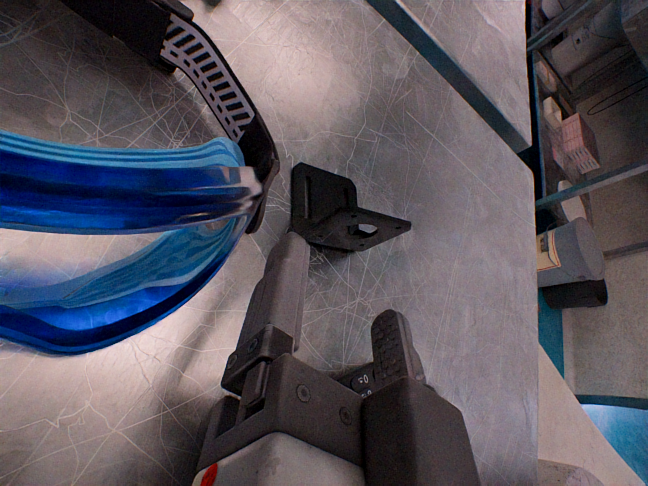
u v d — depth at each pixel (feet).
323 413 0.278
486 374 0.900
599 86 8.683
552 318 6.664
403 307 0.793
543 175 6.306
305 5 0.886
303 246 0.463
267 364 0.302
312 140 0.770
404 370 0.477
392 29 1.103
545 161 6.506
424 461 0.239
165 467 0.458
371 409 0.297
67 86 0.513
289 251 0.439
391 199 0.872
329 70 0.868
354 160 0.832
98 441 0.425
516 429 0.914
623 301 6.249
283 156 0.712
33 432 0.396
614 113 8.283
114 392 0.449
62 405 0.415
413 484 0.231
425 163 1.001
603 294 6.367
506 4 1.920
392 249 0.825
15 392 0.396
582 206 6.912
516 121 1.495
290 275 0.400
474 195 1.110
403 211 0.887
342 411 0.293
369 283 0.754
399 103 1.006
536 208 6.086
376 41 1.028
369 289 0.749
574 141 7.281
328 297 0.681
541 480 1.186
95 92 0.533
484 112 1.460
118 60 0.568
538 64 7.905
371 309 0.737
